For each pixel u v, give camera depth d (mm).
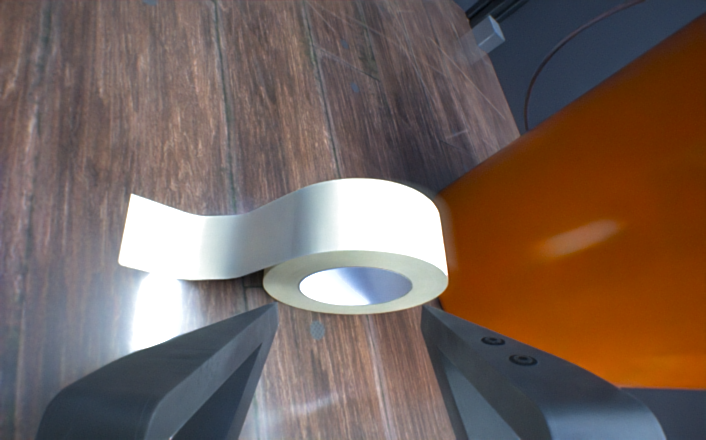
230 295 182
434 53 506
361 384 216
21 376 123
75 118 164
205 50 230
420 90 428
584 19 588
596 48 572
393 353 243
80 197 154
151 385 73
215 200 196
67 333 135
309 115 275
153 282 161
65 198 150
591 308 218
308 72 294
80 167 158
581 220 215
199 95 214
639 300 200
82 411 67
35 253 137
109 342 142
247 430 164
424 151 379
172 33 218
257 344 121
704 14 215
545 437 66
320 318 214
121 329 147
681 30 222
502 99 653
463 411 106
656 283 193
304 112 272
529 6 653
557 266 225
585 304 219
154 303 158
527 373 81
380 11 435
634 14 541
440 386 121
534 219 236
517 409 75
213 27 242
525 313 246
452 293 283
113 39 191
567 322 230
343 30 358
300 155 253
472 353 95
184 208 183
